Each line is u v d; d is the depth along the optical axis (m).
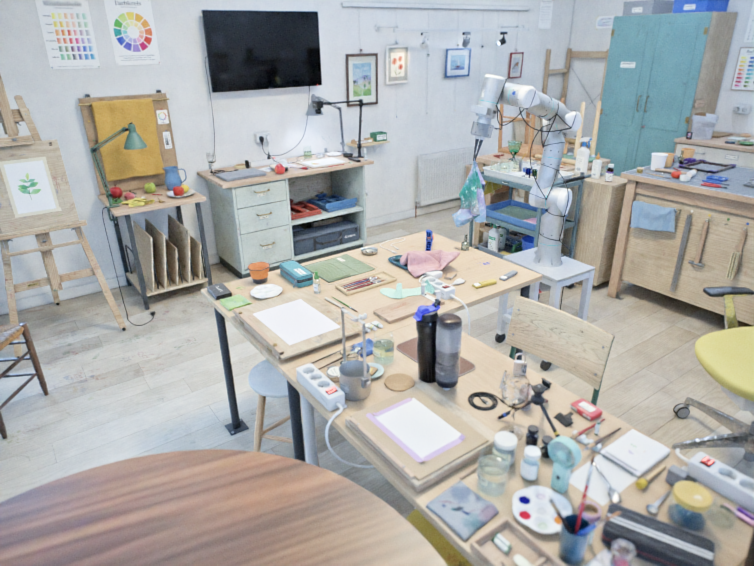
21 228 3.157
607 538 1.138
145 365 3.188
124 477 1.324
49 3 3.416
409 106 5.292
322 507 1.229
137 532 1.175
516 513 1.211
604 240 3.830
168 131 4.016
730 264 3.195
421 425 1.464
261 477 1.317
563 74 6.444
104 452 2.514
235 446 2.538
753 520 1.196
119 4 3.634
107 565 1.101
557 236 2.929
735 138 4.864
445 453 1.365
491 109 2.579
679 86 5.006
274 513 1.216
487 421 1.527
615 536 1.126
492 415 1.551
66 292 4.013
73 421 2.725
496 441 1.349
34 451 2.528
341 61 4.716
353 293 2.300
